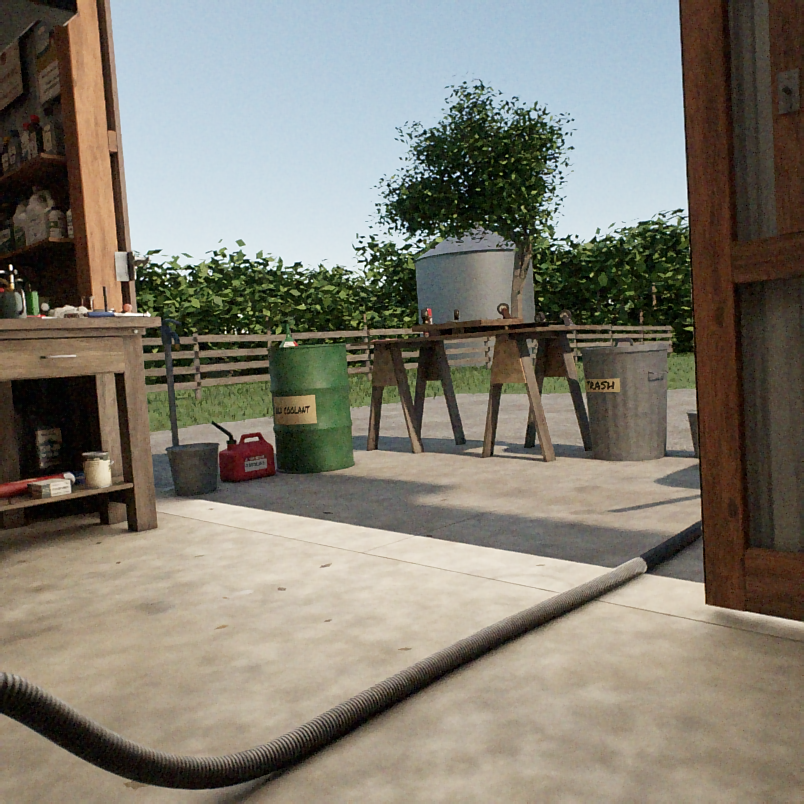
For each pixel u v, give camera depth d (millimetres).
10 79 4134
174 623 1935
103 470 2989
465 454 4688
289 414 4350
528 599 1938
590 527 2643
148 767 1021
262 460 4294
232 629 1863
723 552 1705
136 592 2229
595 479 3550
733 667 1467
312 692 1481
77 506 3757
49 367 2804
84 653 1769
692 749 1187
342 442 4424
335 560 2435
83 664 1702
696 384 1716
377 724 1335
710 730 1240
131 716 1429
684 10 1660
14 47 4056
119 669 1660
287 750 1203
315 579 2239
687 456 4041
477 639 1594
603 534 2536
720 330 1666
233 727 1359
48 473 3538
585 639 1653
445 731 1294
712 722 1265
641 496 3102
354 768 1197
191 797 1147
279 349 4344
